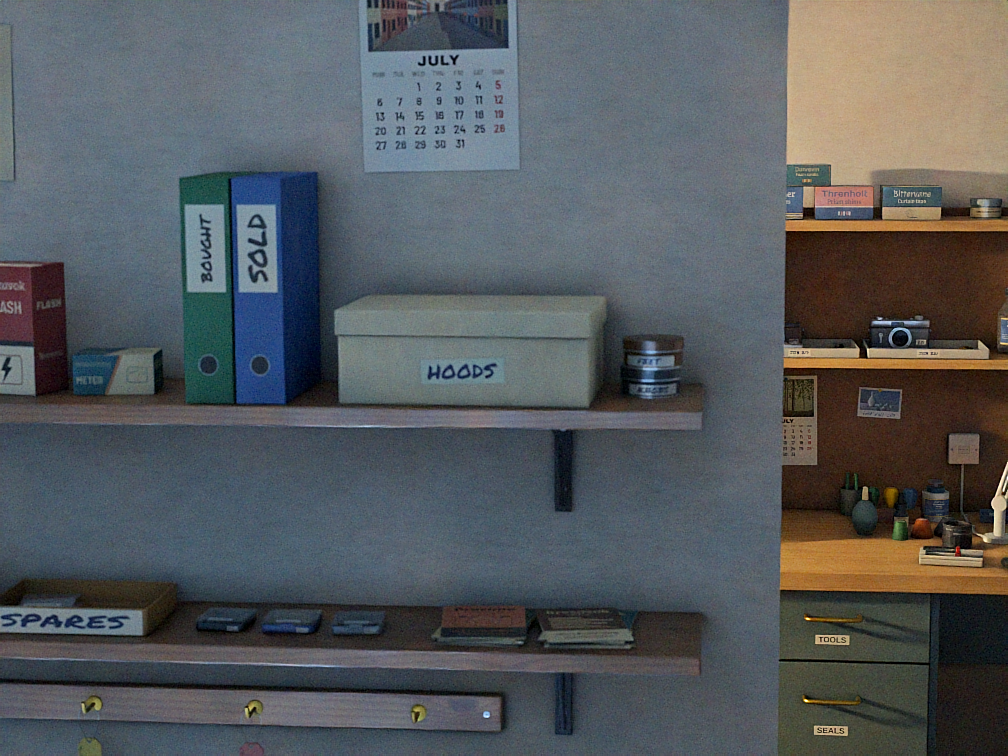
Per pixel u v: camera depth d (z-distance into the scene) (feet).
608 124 7.930
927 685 13.156
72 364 8.322
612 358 8.065
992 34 14.455
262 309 7.464
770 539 8.101
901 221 14.048
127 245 8.221
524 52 7.925
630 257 7.997
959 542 13.647
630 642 7.641
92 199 8.210
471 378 7.428
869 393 14.877
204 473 8.327
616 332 8.048
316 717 8.360
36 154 8.208
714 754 8.259
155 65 8.099
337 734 8.430
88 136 8.173
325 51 8.013
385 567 8.299
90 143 8.176
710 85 7.863
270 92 8.062
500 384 7.416
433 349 7.435
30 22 8.130
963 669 15.158
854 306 14.798
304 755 8.460
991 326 14.708
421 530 8.259
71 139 8.183
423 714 8.296
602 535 8.176
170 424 7.535
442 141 8.008
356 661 7.652
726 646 8.186
